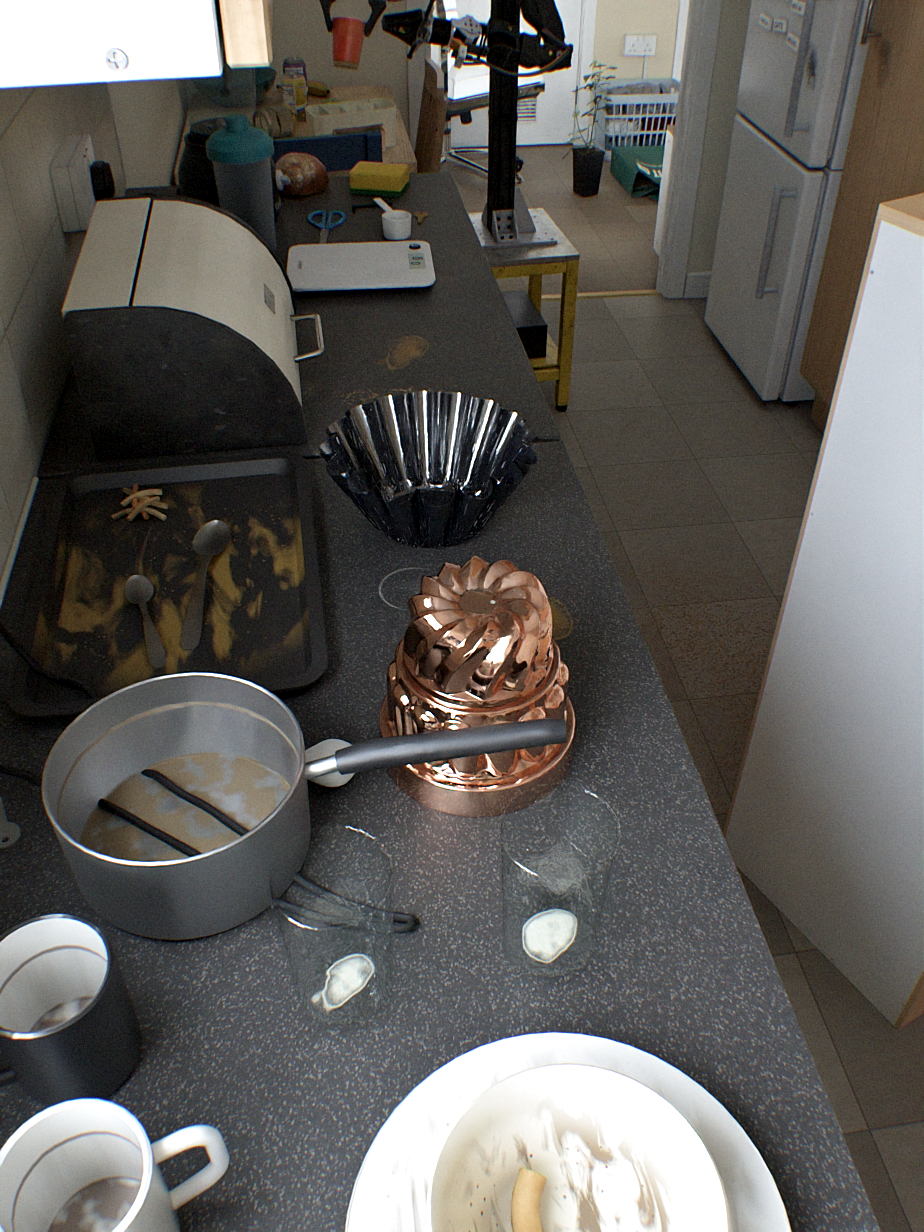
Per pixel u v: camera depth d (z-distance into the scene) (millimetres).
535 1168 588
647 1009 692
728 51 3228
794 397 3083
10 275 1149
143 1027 682
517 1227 557
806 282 2862
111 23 397
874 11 2425
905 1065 1594
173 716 827
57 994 678
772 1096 647
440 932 738
